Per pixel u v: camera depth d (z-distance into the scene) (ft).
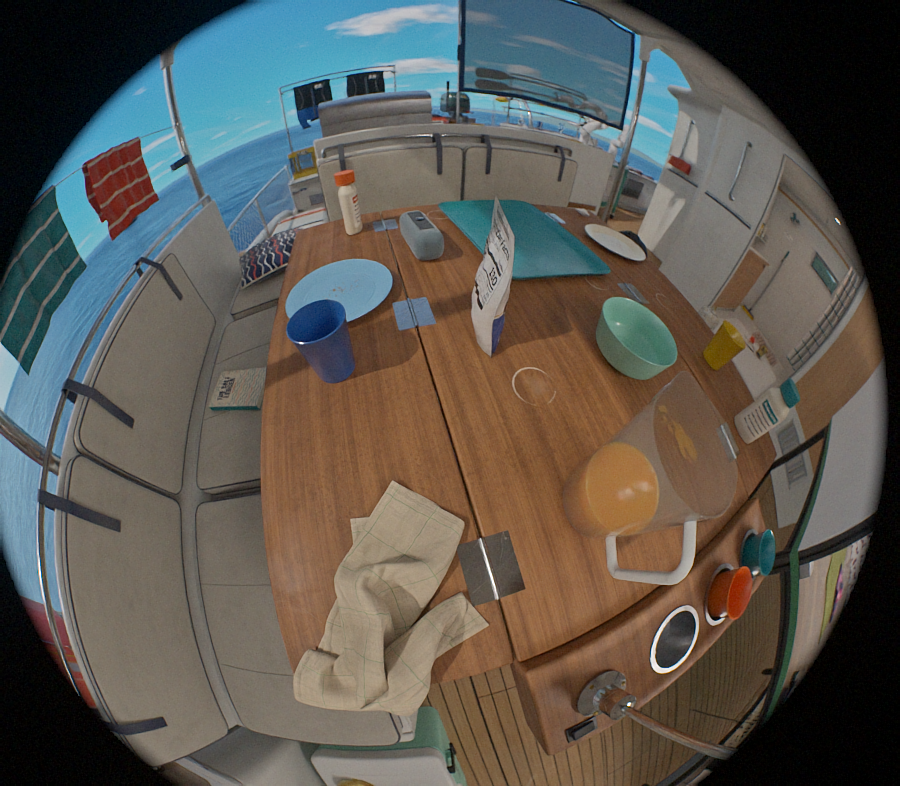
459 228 1.808
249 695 1.007
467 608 0.786
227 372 2.272
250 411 2.144
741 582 0.547
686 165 3.441
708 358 1.295
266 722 0.894
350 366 1.190
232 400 2.116
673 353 1.058
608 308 1.241
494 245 0.964
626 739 1.255
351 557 0.854
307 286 1.529
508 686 2.157
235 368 2.394
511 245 0.781
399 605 0.772
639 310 1.215
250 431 2.060
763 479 2.401
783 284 3.603
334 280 1.563
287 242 2.996
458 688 2.180
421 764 0.979
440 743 1.300
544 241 1.849
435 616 0.718
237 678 1.072
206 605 1.358
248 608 1.385
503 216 0.824
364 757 1.012
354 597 0.707
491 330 1.149
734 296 4.989
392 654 0.639
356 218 1.802
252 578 1.500
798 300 3.051
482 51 1.434
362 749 1.144
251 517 1.738
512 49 1.304
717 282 4.160
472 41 1.248
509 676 2.230
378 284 1.508
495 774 1.320
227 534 1.650
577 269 1.667
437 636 0.663
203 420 2.154
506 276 0.885
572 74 1.594
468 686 2.190
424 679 0.570
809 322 2.763
